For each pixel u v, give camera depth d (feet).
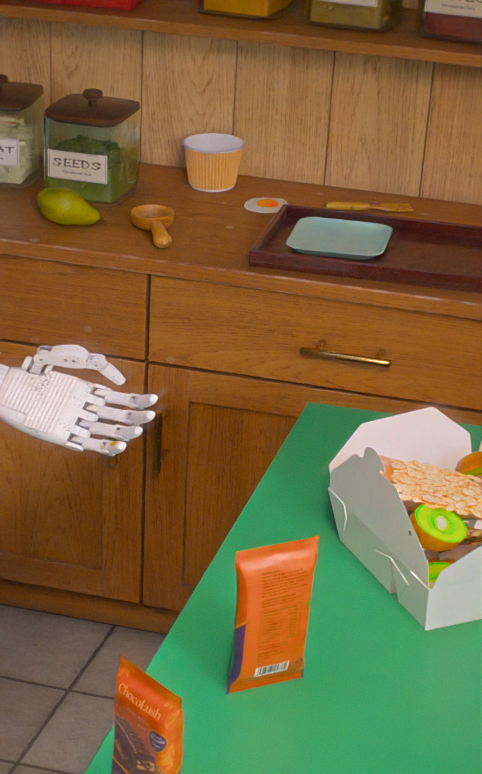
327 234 8.636
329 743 5.446
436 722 5.556
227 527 9.202
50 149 8.847
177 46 9.128
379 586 6.232
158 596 9.544
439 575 5.768
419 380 8.398
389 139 9.096
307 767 5.340
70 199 8.589
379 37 8.203
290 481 6.862
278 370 8.576
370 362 8.249
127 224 8.750
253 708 5.589
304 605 5.481
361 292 8.172
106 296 8.608
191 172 9.163
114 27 8.405
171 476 9.088
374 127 9.083
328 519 6.622
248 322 8.475
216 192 9.181
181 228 8.727
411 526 5.814
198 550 9.335
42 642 9.690
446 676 5.773
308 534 6.523
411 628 6.010
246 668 5.547
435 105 8.932
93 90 8.815
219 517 9.181
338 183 9.305
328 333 8.392
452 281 8.148
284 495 6.767
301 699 5.639
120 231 8.667
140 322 8.636
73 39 9.260
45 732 8.997
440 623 5.999
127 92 9.343
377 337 8.334
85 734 8.994
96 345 8.777
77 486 9.318
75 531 9.487
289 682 5.717
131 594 9.587
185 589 9.468
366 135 9.118
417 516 5.829
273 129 9.237
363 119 9.075
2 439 9.283
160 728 4.715
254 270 8.298
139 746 4.831
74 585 9.661
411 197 9.215
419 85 8.897
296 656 5.608
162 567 9.428
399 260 8.410
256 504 6.701
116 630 9.816
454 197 9.174
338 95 9.040
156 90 9.293
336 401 8.584
